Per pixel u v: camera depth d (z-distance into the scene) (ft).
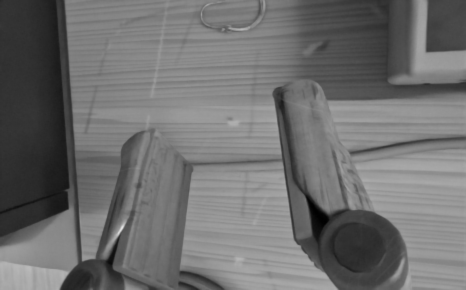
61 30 1.478
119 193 0.305
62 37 1.482
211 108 0.692
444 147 0.562
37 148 1.015
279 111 0.281
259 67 0.654
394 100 0.593
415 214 0.604
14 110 0.939
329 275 0.187
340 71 0.613
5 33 0.909
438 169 0.585
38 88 1.015
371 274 0.177
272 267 0.693
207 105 0.694
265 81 0.654
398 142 0.598
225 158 0.696
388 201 0.614
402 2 0.455
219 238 0.720
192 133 0.711
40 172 1.027
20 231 1.679
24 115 0.970
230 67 0.671
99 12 0.742
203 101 0.695
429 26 0.416
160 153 0.337
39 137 1.021
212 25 0.672
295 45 0.630
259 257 0.699
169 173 0.343
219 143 0.696
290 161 0.246
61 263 1.626
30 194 0.994
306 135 0.251
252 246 0.700
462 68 0.413
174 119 0.719
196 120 0.705
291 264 0.681
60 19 1.472
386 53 0.588
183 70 0.700
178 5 0.687
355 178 0.244
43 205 1.047
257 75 0.657
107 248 0.273
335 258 0.190
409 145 0.578
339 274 0.184
